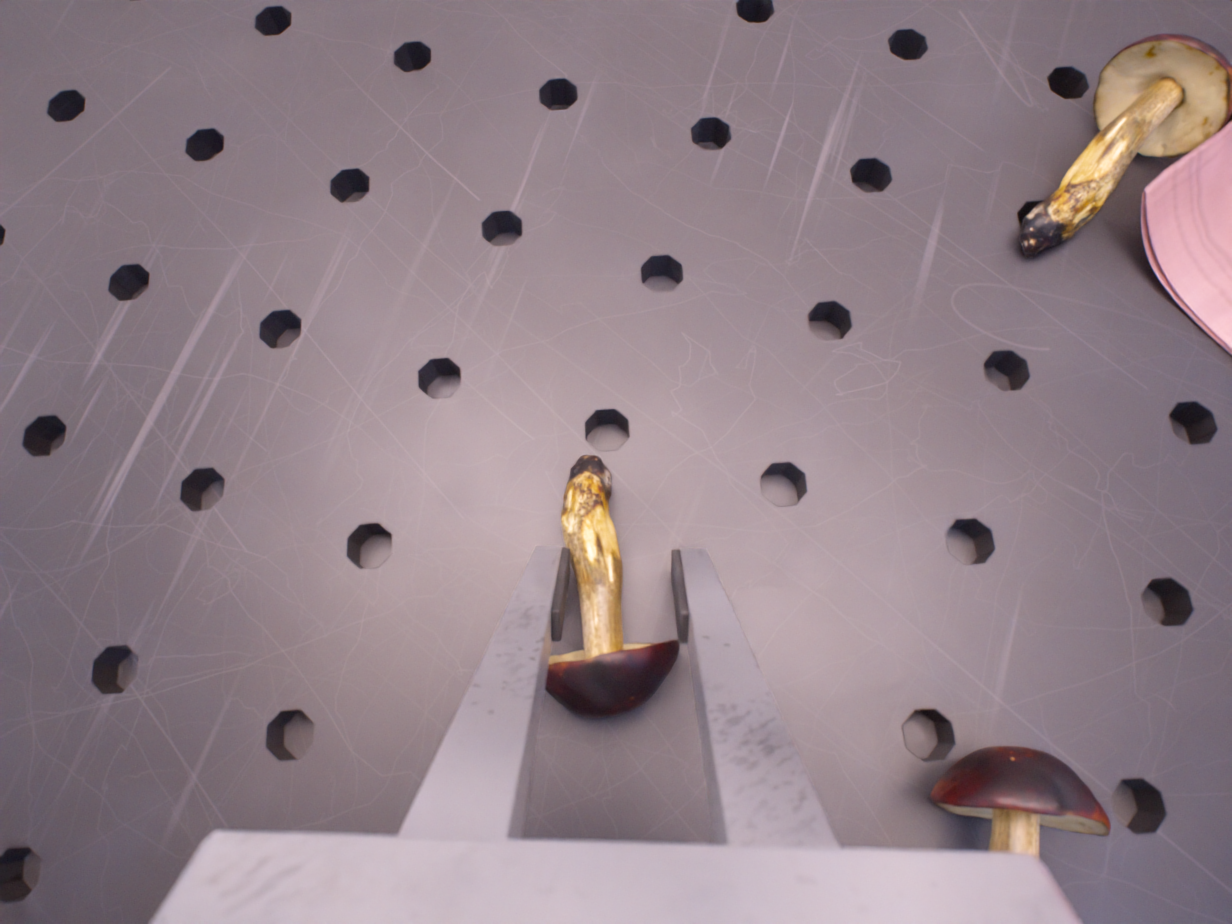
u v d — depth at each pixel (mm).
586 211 250
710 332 237
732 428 228
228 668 214
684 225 247
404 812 202
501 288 243
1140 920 191
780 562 217
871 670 209
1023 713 205
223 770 206
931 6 268
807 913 72
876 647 210
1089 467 222
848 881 76
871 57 263
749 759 124
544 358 236
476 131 260
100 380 239
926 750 214
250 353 240
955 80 260
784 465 228
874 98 259
